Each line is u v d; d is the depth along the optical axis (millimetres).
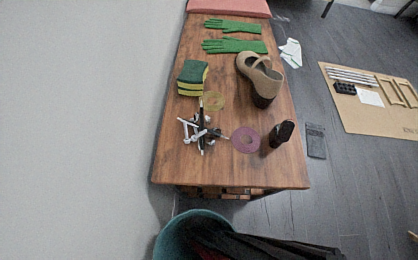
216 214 337
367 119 970
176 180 327
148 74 332
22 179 102
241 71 440
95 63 171
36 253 111
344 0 1864
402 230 698
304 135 909
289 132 299
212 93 417
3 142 88
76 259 155
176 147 356
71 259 148
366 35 1469
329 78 1112
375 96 1065
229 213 737
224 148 357
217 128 365
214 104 405
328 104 1013
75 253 154
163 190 508
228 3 612
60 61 125
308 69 1149
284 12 1538
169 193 592
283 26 1402
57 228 133
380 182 803
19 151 99
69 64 135
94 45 164
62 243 138
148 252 383
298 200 763
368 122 961
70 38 131
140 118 312
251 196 681
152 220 411
